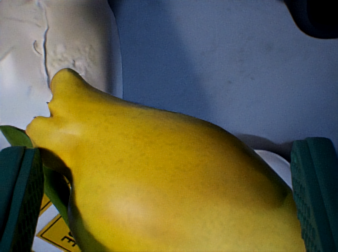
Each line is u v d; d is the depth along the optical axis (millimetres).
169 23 412
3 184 205
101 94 232
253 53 429
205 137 220
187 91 440
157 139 216
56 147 225
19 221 194
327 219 188
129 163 212
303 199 206
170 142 215
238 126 459
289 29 422
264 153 449
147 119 222
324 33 378
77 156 222
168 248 207
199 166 212
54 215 485
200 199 207
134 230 208
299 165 212
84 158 219
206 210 207
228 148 220
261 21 417
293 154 218
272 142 469
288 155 477
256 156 228
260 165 224
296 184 213
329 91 450
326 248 179
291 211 220
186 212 206
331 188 198
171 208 206
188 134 219
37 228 490
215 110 450
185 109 447
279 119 459
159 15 408
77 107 225
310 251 191
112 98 232
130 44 417
